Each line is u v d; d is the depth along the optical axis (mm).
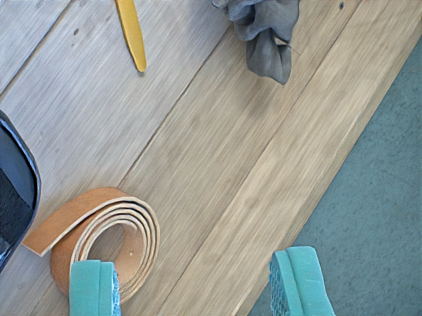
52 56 669
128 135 748
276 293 238
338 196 840
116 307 232
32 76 661
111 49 708
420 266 762
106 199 718
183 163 806
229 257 830
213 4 721
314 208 839
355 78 874
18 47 645
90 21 685
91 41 691
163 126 775
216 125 823
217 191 850
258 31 762
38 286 723
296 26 865
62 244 712
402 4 897
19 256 700
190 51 772
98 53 700
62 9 663
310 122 871
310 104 883
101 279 232
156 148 776
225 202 864
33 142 679
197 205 836
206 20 775
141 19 721
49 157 694
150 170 778
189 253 847
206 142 820
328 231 825
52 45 666
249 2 733
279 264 237
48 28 659
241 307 800
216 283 821
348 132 845
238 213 853
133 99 740
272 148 876
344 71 885
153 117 763
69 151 707
